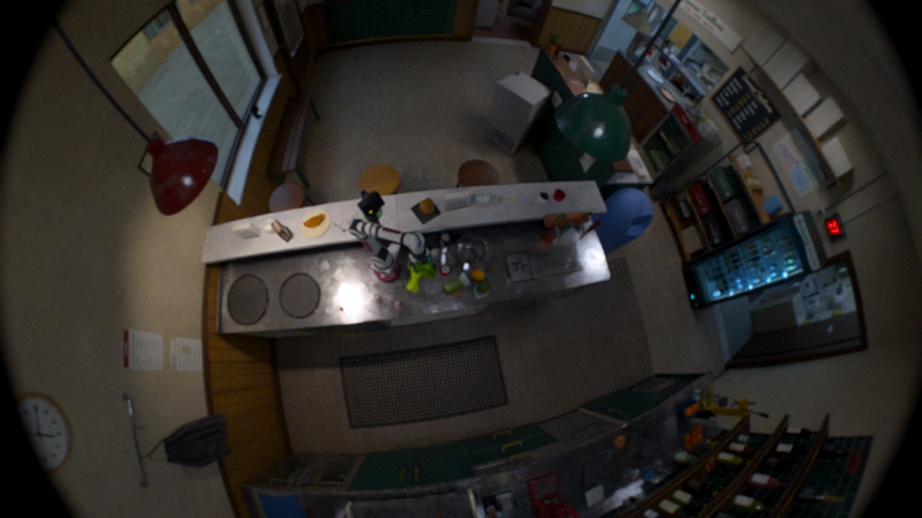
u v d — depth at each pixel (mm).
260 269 1517
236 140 1925
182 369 928
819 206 1260
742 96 1902
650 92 3196
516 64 4107
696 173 2992
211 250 1308
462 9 3558
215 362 1252
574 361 2465
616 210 2060
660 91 3130
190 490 588
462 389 2249
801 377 1217
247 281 1469
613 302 2743
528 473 1299
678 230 3106
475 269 1725
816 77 854
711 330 2795
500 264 1759
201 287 1263
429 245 1740
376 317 1537
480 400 2231
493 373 2334
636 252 3022
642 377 2472
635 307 2758
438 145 3162
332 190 2771
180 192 490
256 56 1993
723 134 2379
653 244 3112
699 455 1272
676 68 2690
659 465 1348
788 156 1539
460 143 3219
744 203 2139
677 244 3191
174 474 549
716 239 2478
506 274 1740
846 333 987
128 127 591
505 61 4098
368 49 3840
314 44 3434
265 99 2209
